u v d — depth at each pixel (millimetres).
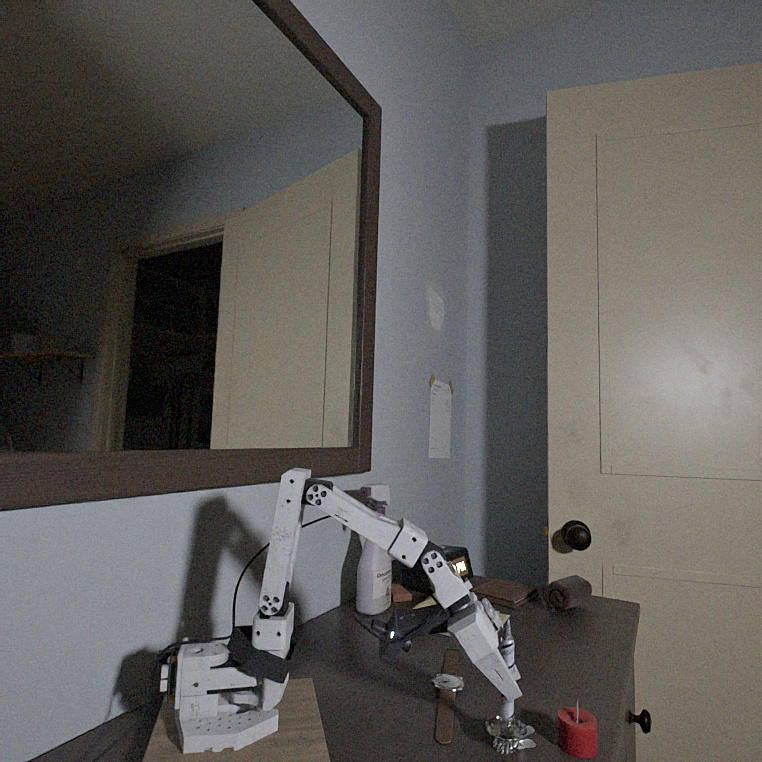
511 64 1618
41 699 495
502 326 1545
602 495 1150
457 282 1532
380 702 595
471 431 1560
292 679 607
